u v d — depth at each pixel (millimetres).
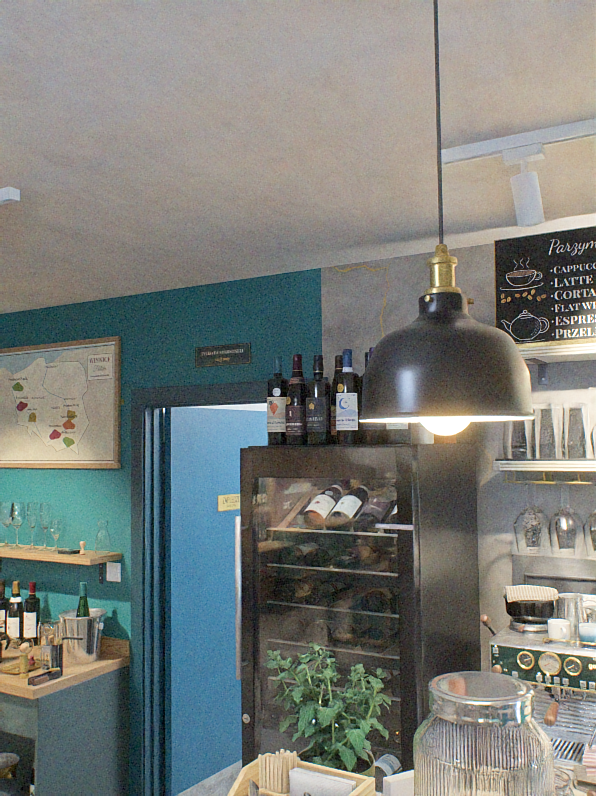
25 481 3919
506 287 2513
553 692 2210
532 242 2483
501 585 2666
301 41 1353
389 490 2478
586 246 2395
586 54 1411
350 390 2392
